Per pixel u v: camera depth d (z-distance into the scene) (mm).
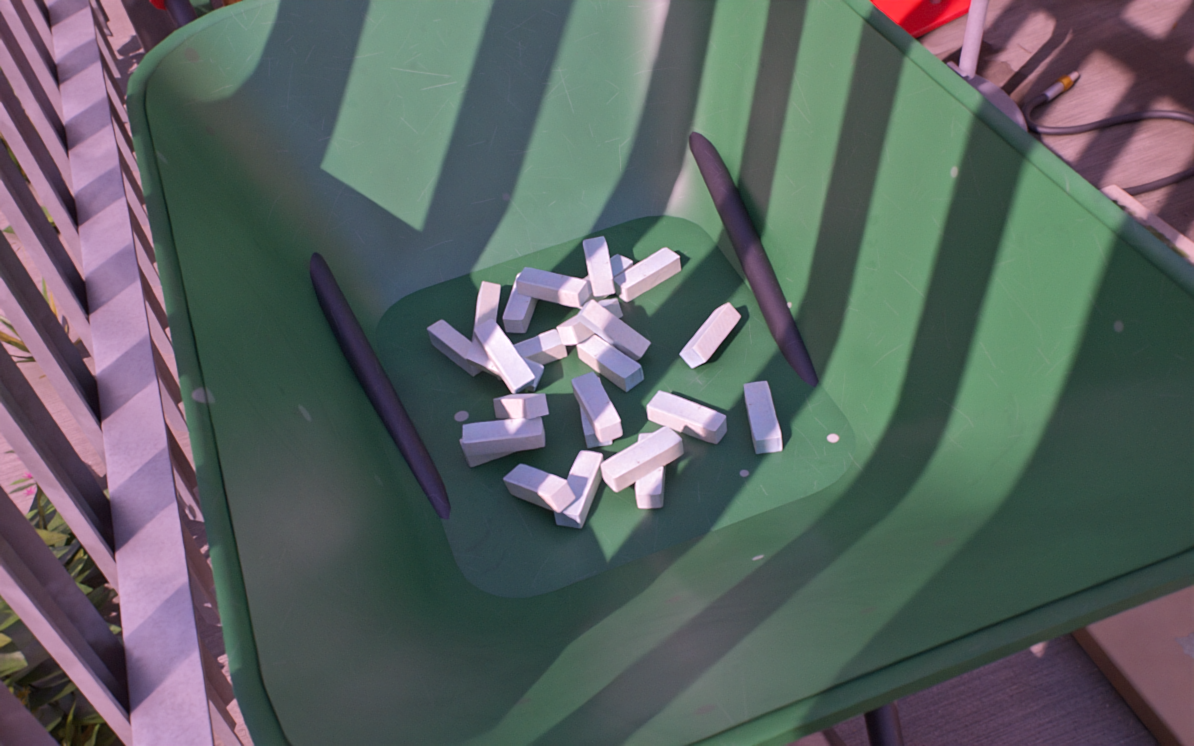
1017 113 1693
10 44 1338
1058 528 699
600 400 1008
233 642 632
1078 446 774
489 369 1063
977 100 882
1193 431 700
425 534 957
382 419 1047
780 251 1114
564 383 1077
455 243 1206
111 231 1258
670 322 1115
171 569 936
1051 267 816
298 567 735
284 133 1148
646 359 1085
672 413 1011
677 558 912
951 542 742
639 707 634
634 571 912
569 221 1222
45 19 1573
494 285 1150
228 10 1126
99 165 1348
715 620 743
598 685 694
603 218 1226
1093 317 787
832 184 1034
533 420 1002
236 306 921
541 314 1145
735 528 934
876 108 974
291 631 676
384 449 1016
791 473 972
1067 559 644
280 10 1133
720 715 585
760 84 1128
